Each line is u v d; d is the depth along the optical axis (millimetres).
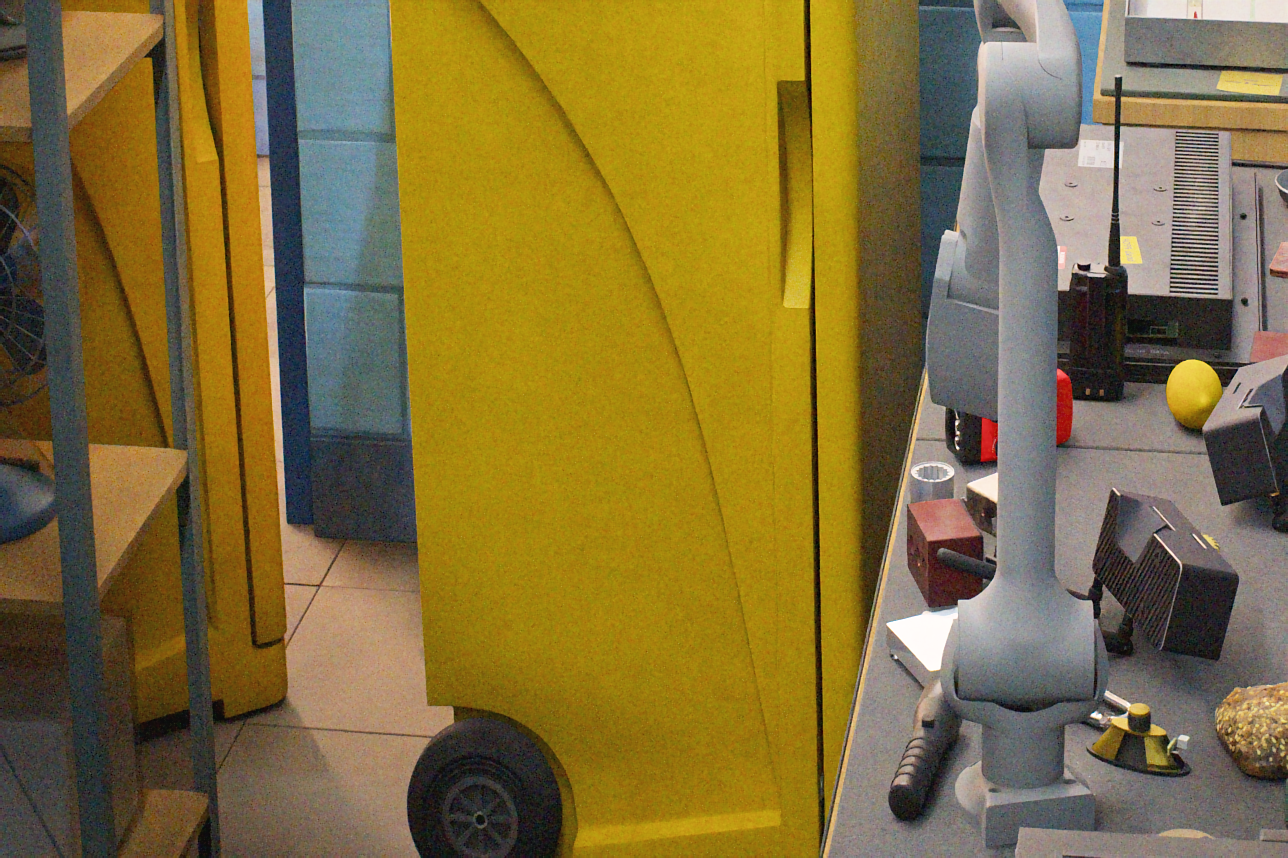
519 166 3762
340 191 4777
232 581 4335
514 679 3933
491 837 3959
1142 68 3875
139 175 4151
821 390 3759
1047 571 2388
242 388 4281
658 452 3837
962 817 2421
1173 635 2586
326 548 4885
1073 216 3387
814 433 3802
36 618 3813
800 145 3737
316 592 4756
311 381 4859
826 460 3781
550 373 3825
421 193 3783
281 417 4917
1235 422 2859
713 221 3736
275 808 4185
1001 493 2386
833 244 3712
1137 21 3859
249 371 4281
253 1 6439
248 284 4252
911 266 4399
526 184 3767
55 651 3738
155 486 3740
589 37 3695
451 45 3733
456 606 3915
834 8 3641
